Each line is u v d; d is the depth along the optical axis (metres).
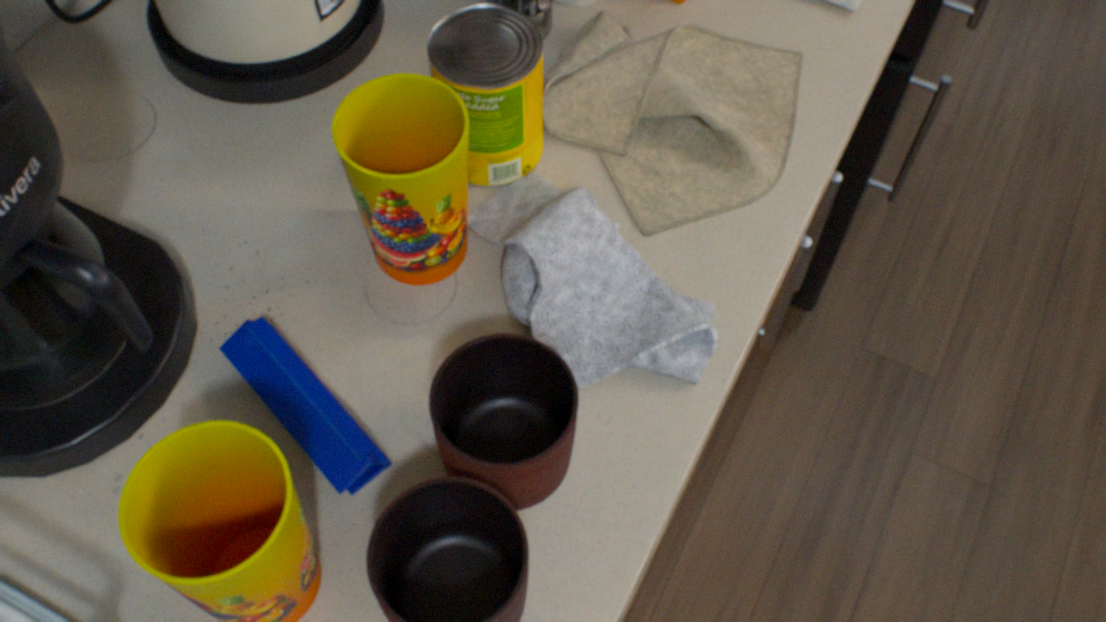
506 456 0.631
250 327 0.664
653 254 0.724
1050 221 1.860
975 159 1.932
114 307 0.553
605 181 0.757
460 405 0.633
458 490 0.560
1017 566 1.532
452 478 0.552
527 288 0.678
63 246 0.543
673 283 0.711
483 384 0.634
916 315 1.755
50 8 0.767
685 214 0.739
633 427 0.655
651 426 0.656
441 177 0.612
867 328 1.741
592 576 0.606
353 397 0.664
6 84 0.476
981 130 1.969
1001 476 1.605
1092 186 1.902
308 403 0.638
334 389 0.667
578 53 0.796
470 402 0.641
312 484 0.633
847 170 1.410
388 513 0.542
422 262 0.681
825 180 0.760
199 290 0.705
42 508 0.624
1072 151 1.945
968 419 1.655
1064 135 1.965
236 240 0.726
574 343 0.673
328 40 0.783
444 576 0.593
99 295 0.543
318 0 0.753
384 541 0.552
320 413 0.632
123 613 0.592
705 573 1.522
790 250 0.727
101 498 0.627
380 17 0.822
